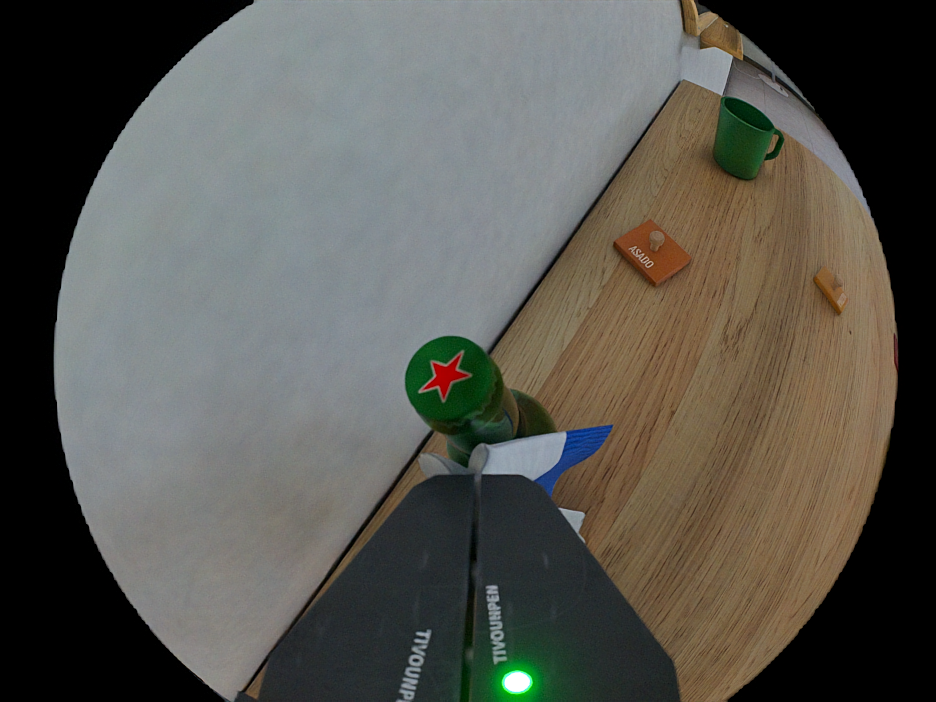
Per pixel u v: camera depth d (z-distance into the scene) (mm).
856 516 200
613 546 267
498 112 187
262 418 160
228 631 194
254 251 118
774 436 268
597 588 63
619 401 310
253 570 199
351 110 118
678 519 264
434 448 323
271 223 119
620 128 358
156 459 112
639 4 230
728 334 312
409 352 243
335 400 202
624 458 292
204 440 133
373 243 169
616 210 385
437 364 101
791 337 296
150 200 74
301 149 112
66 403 61
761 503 250
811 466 247
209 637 173
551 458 137
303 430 190
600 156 349
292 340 156
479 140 189
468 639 64
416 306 224
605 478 289
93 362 74
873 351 259
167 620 127
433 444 324
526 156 236
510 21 146
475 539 88
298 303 149
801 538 224
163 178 74
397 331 220
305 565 256
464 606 62
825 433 253
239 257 114
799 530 228
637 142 437
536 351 340
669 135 425
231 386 136
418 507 87
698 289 334
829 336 285
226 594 181
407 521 83
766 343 301
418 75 131
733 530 248
